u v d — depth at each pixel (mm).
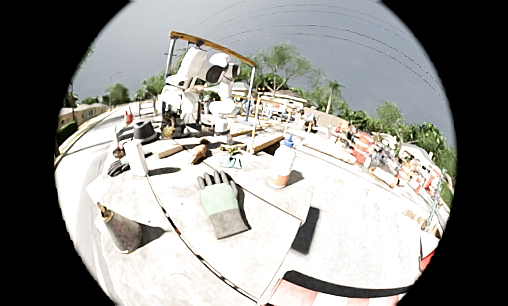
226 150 593
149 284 63
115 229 83
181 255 148
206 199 268
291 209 313
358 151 3406
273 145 3614
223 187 316
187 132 652
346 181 2583
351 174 2557
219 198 277
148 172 324
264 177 438
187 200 277
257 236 228
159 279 84
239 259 174
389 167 3885
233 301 94
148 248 127
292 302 324
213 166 446
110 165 248
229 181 385
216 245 192
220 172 391
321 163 2966
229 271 148
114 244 72
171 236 175
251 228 245
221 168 444
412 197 1496
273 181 382
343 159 2952
